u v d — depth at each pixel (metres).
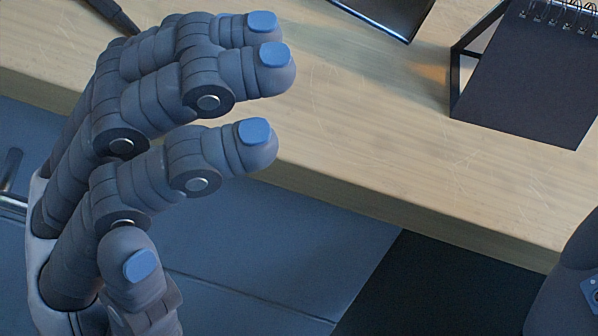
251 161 0.592
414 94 0.990
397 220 0.957
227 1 0.985
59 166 0.656
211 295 1.091
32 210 0.682
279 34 0.636
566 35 0.942
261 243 1.035
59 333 0.667
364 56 0.995
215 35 0.633
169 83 0.611
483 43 1.001
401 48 1.009
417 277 1.845
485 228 0.949
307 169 0.933
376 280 1.824
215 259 1.057
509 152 0.987
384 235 1.007
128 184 0.604
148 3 0.964
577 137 0.997
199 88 0.603
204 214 1.020
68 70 0.916
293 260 1.044
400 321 1.802
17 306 1.141
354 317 1.786
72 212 0.655
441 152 0.970
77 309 0.661
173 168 0.594
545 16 0.925
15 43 0.915
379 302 1.808
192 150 0.594
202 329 1.126
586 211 0.979
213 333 1.128
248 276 1.066
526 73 0.962
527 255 0.963
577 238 0.864
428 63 1.009
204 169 0.590
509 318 1.853
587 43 0.946
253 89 0.607
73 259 0.631
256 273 1.062
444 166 0.964
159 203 0.603
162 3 0.968
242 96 0.609
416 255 1.863
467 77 1.009
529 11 0.930
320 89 0.968
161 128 0.618
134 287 0.598
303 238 1.023
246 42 0.632
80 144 0.635
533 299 1.880
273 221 1.014
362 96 0.976
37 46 0.919
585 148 1.010
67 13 0.940
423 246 1.874
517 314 1.860
